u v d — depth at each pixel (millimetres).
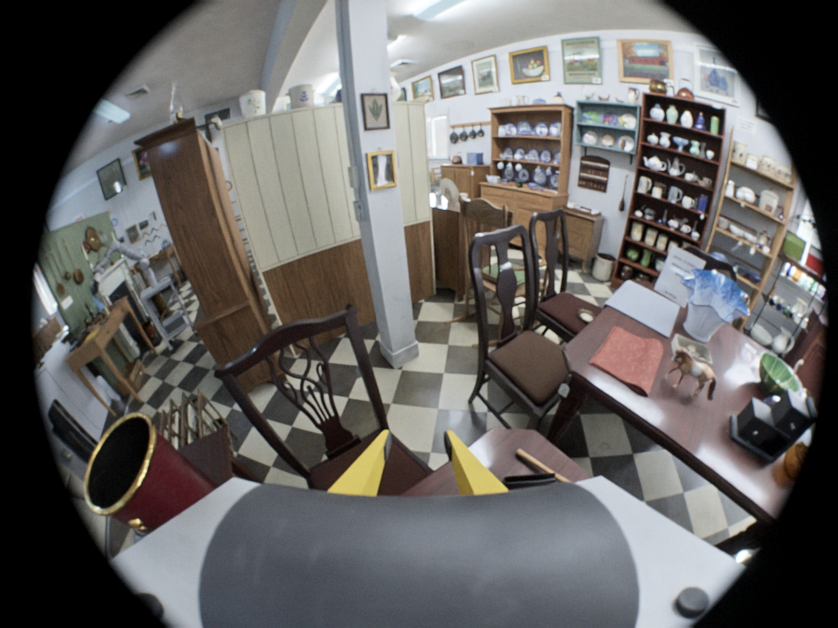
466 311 2270
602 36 1445
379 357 2004
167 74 1284
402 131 1688
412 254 2315
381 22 727
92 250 1463
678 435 523
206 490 499
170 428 869
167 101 1896
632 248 2453
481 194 3667
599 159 2394
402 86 4374
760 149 829
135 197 2772
